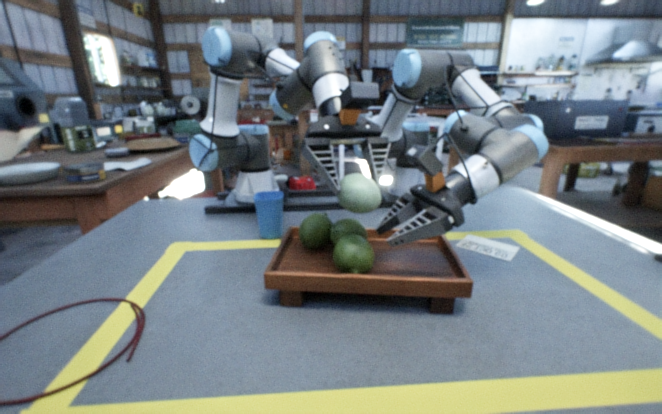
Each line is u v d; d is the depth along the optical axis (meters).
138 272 0.595
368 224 0.803
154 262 0.631
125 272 0.596
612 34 7.273
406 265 0.531
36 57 3.674
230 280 0.565
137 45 6.016
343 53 7.148
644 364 0.378
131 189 1.066
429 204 0.507
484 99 0.641
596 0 7.165
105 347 0.415
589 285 0.534
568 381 0.356
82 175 0.920
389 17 6.952
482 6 7.044
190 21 6.717
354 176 0.468
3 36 3.318
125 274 0.589
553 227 0.769
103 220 0.974
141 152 1.437
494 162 0.482
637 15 7.324
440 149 3.665
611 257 0.625
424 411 0.325
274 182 0.943
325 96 0.505
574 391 0.344
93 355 0.402
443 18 7.029
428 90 6.916
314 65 0.530
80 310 0.489
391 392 0.346
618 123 1.977
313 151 0.488
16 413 0.329
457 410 0.325
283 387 0.354
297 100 0.588
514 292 0.519
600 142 1.787
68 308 0.495
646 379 0.358
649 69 7.538
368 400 0.338
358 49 7.123
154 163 1.230
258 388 0.354
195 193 2.637
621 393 0.341
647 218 2.311
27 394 0.350
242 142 0.828
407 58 0.654
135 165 1.123
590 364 0.379
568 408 0.326
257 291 0.531
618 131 1.993
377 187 0.461
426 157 0.459
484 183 0.481
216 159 0.770
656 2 7.274
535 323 0.448
